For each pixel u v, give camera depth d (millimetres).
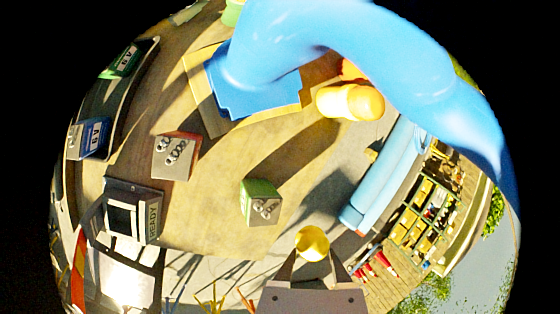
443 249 2118
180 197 267
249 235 419
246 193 260
